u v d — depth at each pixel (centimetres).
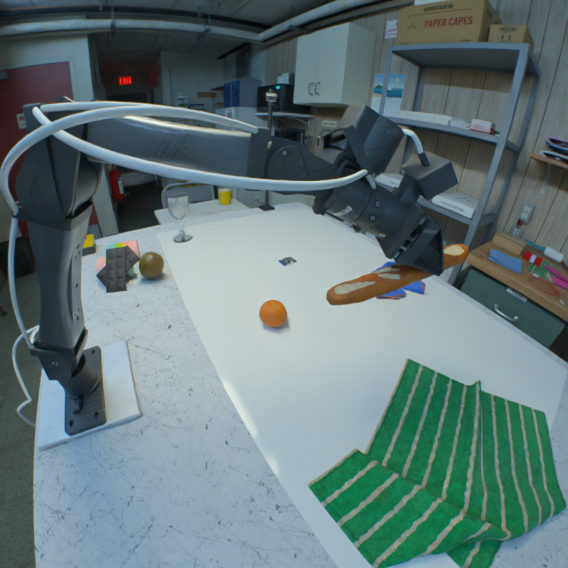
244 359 50.3
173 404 40.5
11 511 62.3
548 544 20.3
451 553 22.1
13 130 158.5
